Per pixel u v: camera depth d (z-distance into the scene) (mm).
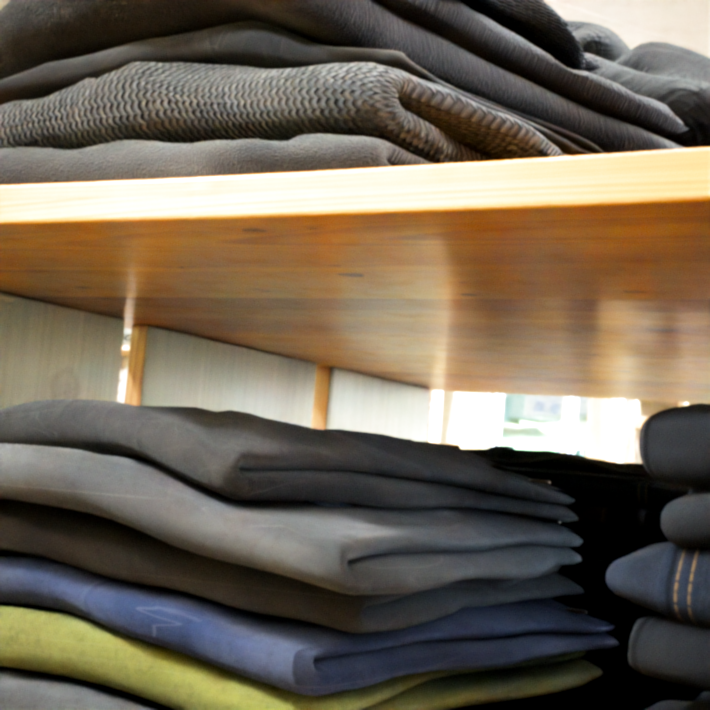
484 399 9557
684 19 3688
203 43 663
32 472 584
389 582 550
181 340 1028
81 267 720
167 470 614
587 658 946
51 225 595
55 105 694
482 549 681
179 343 1026
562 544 808
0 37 751
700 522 476
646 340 828
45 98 705
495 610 753
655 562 492
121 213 568
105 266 708
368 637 598
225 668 573
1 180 679
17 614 637
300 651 549
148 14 672
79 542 616
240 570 588
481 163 482
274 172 568
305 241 576
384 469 672
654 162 448
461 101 595
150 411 627
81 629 623
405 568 571
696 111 865
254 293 764
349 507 644
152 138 670
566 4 3638
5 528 630
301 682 543
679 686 938
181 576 598
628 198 452
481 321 803
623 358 945
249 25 645
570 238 520
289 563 533
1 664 639
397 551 588
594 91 737
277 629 587
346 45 627
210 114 632
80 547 616
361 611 569
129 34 701
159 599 595
